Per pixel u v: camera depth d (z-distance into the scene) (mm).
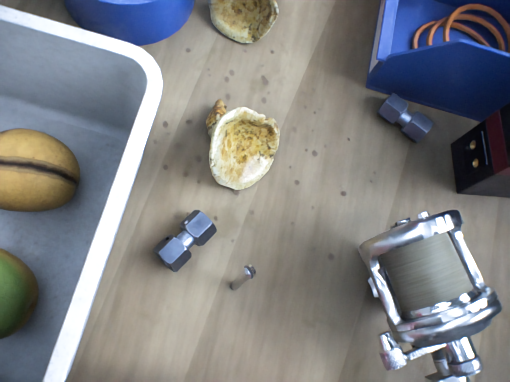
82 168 323
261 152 338
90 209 315
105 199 319
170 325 303
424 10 411
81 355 290
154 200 326
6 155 272
